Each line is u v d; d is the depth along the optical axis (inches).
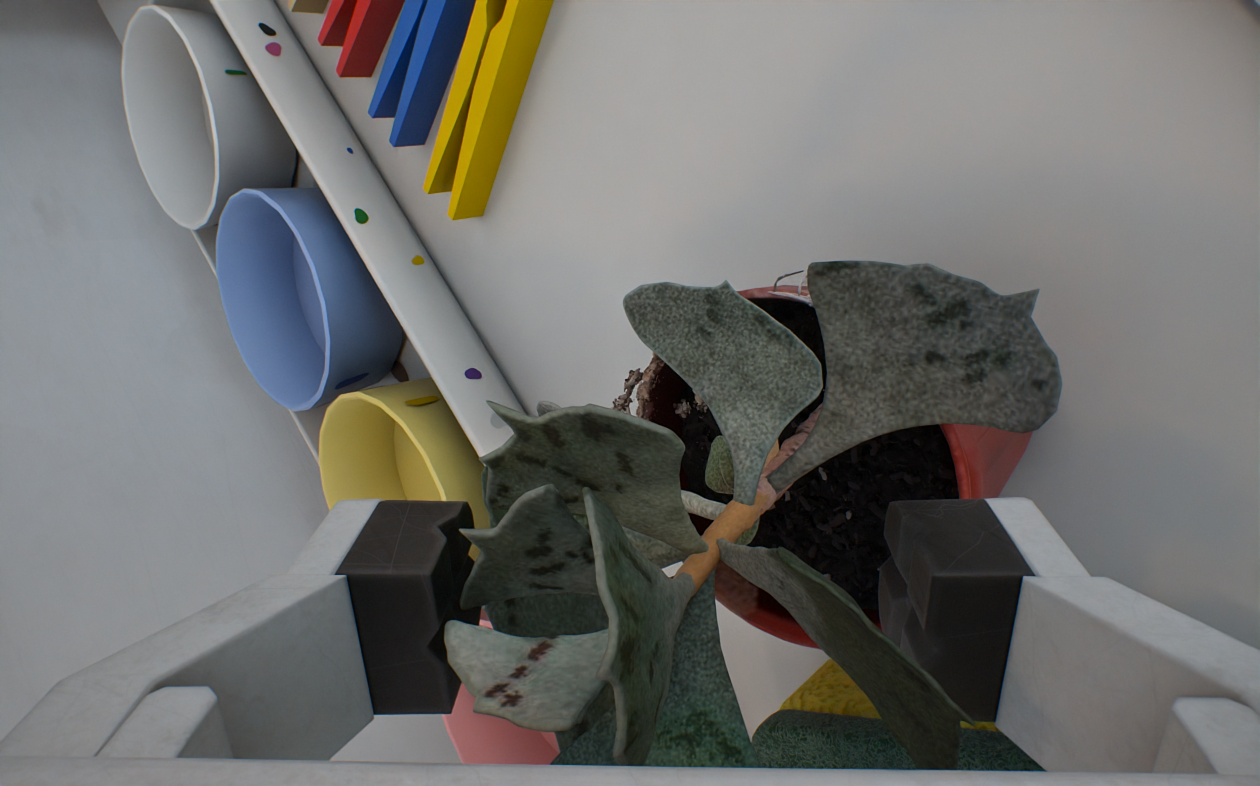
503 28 7.42
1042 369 3.51
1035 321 5.50
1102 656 2.84
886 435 4.61
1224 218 4.69
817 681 6.79
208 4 11.18
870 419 3.91
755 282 6.86
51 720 2.48
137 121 11.41
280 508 12.52
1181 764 2.35
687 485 5.72
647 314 4.17
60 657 10.16
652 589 3.01
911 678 2.84
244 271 10.95
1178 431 5.12
